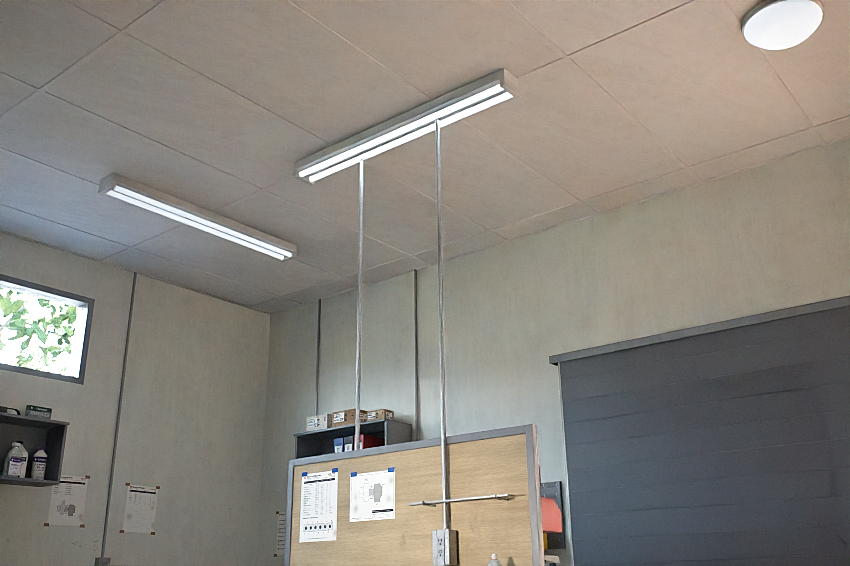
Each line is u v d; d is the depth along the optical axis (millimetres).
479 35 3197
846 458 3552
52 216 4675
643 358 4263
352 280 5704
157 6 3007
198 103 3615
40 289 4964
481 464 3011
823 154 4025
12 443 4483
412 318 5432
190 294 5820
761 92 3593
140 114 3692
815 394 3698
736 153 4088
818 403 3680
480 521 2950
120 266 5403
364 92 3552
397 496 3216
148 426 5323
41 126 3776
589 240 4734
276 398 6067
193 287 5793
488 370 4938
